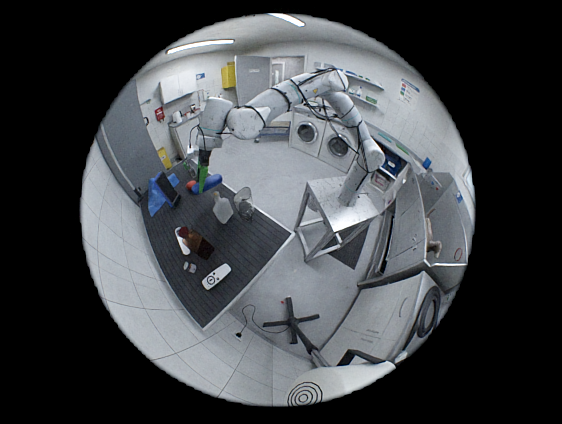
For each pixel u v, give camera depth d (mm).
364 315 666
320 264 1298
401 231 839
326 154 2151
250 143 2618
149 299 266
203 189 528
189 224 577
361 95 1333
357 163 573
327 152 2109
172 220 582
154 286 372
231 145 2586
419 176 905
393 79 654
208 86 1791
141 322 125
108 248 177
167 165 2113
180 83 1115
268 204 1714
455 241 304
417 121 872
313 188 855
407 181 1054
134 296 190
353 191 691
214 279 428
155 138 1638
